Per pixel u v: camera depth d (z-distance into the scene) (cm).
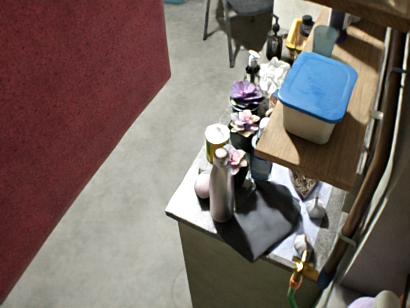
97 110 43.3
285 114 74.0
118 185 227.5
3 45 28.1
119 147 245.7
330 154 73.8
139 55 48.2
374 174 54.7
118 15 41.4
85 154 43.8
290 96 70.7
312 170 71.5
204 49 307.4
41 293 185.4
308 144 75.4
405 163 46.2
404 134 53.1
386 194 53.8
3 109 30.3
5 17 27.3
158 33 50.7
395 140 60.5
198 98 271.9
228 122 136.8
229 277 131.0
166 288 188.5
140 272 193.9
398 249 57.2
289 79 73.7
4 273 35.4
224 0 261.7
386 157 53.2
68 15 34.1
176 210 115.2
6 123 31.1
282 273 111.2
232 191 102.6
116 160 239.2
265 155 74.8
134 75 48.6
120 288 188.4
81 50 37.6
